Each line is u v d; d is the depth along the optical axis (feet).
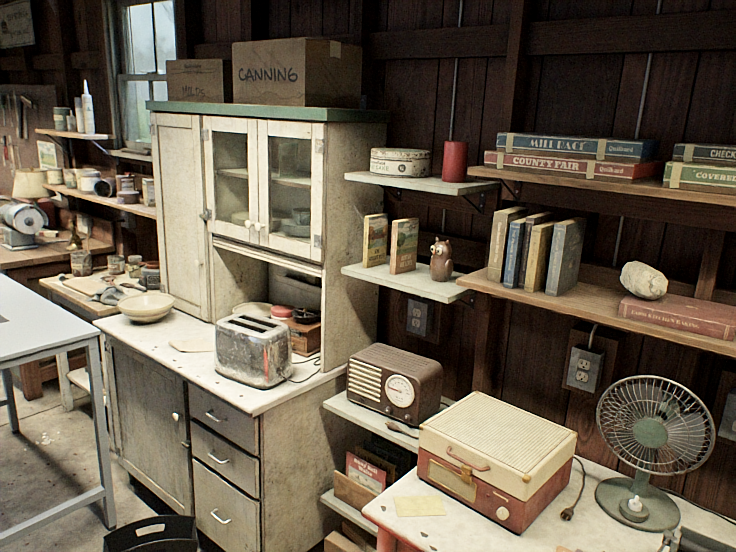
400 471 6.634
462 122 6.180
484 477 4.623
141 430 7.821
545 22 5.248
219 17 8.445
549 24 5.228
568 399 6.039
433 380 6.047
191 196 7.507
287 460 6.371
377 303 7.069
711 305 4.445
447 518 4.684
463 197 5.495
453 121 6.249
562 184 4.469
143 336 7.354
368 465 6.510
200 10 8.677
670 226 5.045
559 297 4.862
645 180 4.400
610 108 5.174
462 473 4.762
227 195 7.492
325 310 6.317
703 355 5.079
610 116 5.188
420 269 6.273
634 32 4.789
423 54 6.150
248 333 6.014
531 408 6.326
